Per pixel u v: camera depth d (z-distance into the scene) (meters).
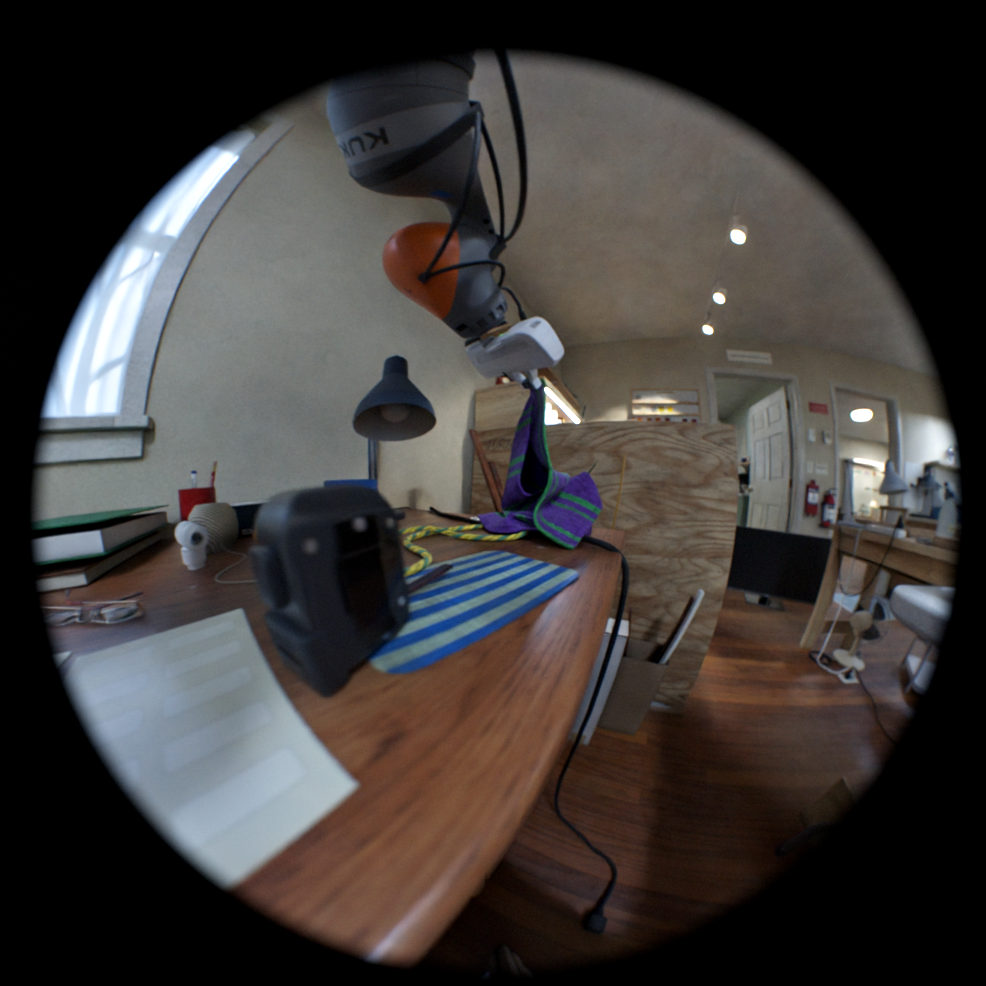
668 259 0.784
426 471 0.913
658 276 0.958
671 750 0.438
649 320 1.474
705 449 0.599
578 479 0.423
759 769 0.222
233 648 0.074
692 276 0.837
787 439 1.214
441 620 0.145
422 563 0.232
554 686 0.091
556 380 1.577
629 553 0.752
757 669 0.618
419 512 0.713
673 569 0.666
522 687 0.092
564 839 0.248
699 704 0.582
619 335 1.822
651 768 0.399
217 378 0.274
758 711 0.419
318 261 0.367
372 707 0.072
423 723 0.069
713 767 0.315
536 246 0.935
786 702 0.378
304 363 0.455
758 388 1.861
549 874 0.162
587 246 0.873
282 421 0.444
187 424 0.239
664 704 0.627
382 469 0.742
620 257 0.899
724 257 0.566
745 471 2.585
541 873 0.167
